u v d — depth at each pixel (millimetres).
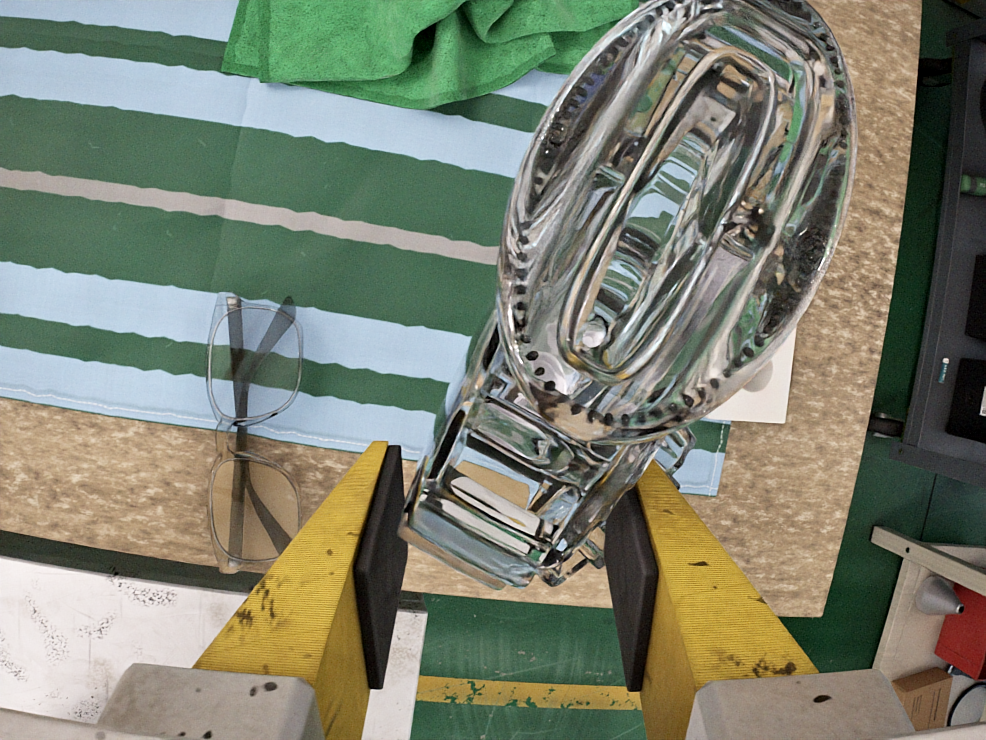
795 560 438
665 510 98
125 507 357
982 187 1143
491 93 371
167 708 60
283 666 71
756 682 63
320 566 87
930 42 1313
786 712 60
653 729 87
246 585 437
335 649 78
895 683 1286
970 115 1160
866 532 1393
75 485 351
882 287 430
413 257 373
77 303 342
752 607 79
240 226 354
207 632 422
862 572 1402
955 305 1189
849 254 423
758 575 434
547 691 1289
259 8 340
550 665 1285
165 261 348
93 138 334
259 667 70
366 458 112
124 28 330
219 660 71
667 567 86
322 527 94
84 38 326
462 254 377
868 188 422
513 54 364
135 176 340
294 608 79
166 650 418
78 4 323
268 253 358
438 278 376
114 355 348
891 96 419
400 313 374
